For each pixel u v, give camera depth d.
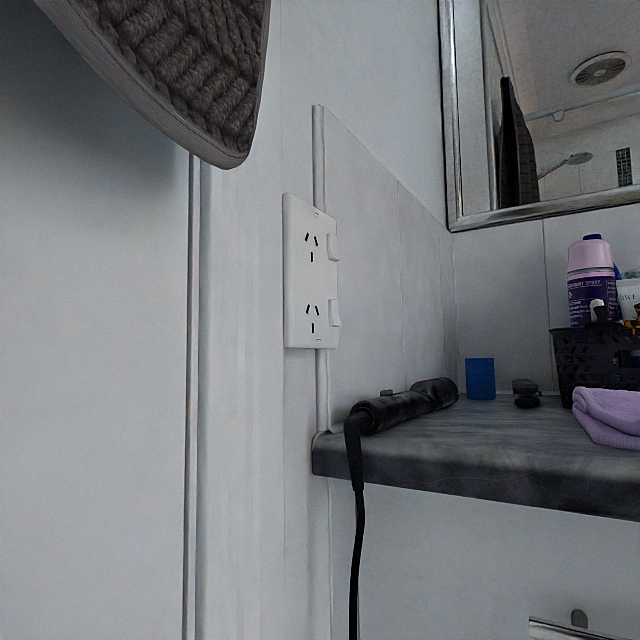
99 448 0.202
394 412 0.377
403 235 0.571
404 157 0.624
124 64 0.146
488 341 0.767
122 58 0.144
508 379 0.745
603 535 0.274
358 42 0.502
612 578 0.271
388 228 0.524
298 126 0.374
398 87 0.619
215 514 0.249
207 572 0.243
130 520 0.213
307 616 0.340
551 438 0.331
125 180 0.222
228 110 0.196
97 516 0.199
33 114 0.186
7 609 0.166
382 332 0.487
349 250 0.426
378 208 0.500
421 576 0.330
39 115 0.188
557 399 0.630
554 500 0.268
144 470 0.222
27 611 0.172
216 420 0.254
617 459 0.262
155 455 0.228
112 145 0.217
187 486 0.248
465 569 0.315
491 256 0.775
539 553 0.292
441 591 0.322
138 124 0.232
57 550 0.183
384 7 0.588
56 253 0.190
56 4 0.116
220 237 0.265
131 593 0.211
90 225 0.205
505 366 0.749
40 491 0.179
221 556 0.249
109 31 0.137
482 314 0.775
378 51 0.557
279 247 0.307
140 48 0.155
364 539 0.356
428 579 0.328
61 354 0.189
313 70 0.404
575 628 0.256
